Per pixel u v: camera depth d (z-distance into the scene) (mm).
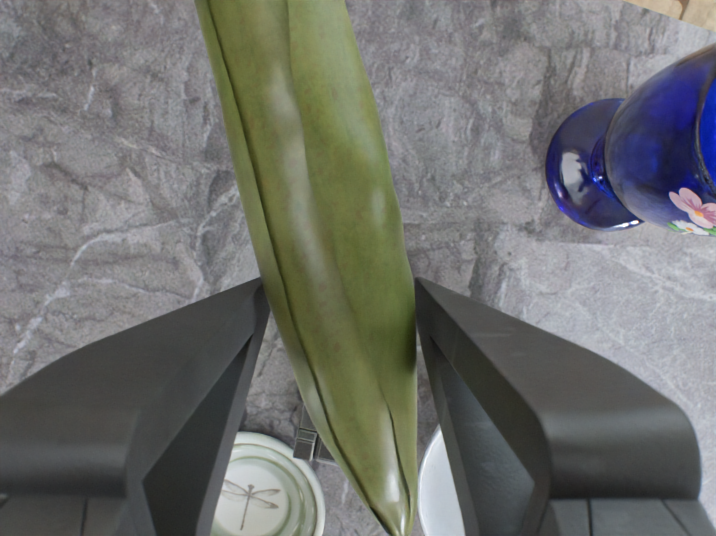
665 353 348
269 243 121
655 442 71
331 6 121
